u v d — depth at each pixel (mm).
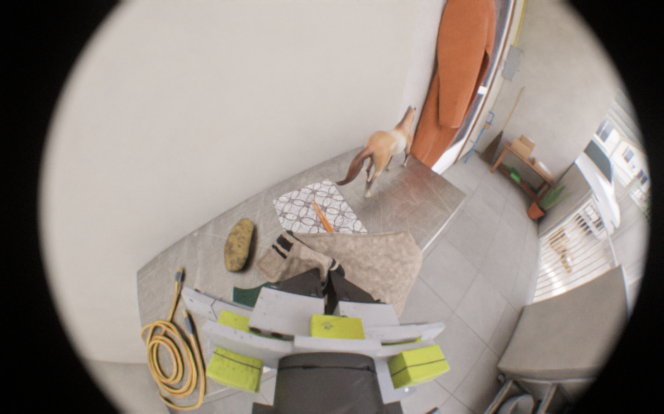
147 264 202
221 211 307
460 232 1153
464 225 1195
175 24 56
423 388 510
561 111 692
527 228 1168
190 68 115
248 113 224
